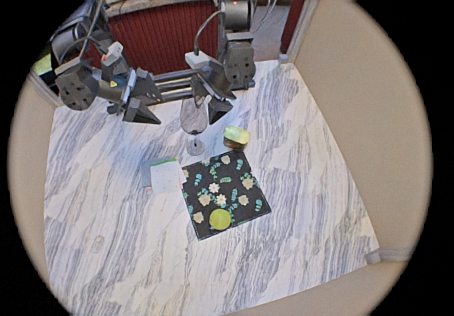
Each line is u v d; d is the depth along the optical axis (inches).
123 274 23.14
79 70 11.66
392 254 20.56
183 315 21.59
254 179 28.19
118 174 28.14
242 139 27.05
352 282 20.04
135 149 29.70
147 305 21.87
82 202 26.43
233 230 25.55
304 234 25.44
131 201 26.71
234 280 23.27
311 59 31.56
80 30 12.17
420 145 16.48
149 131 30.93
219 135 30.86
